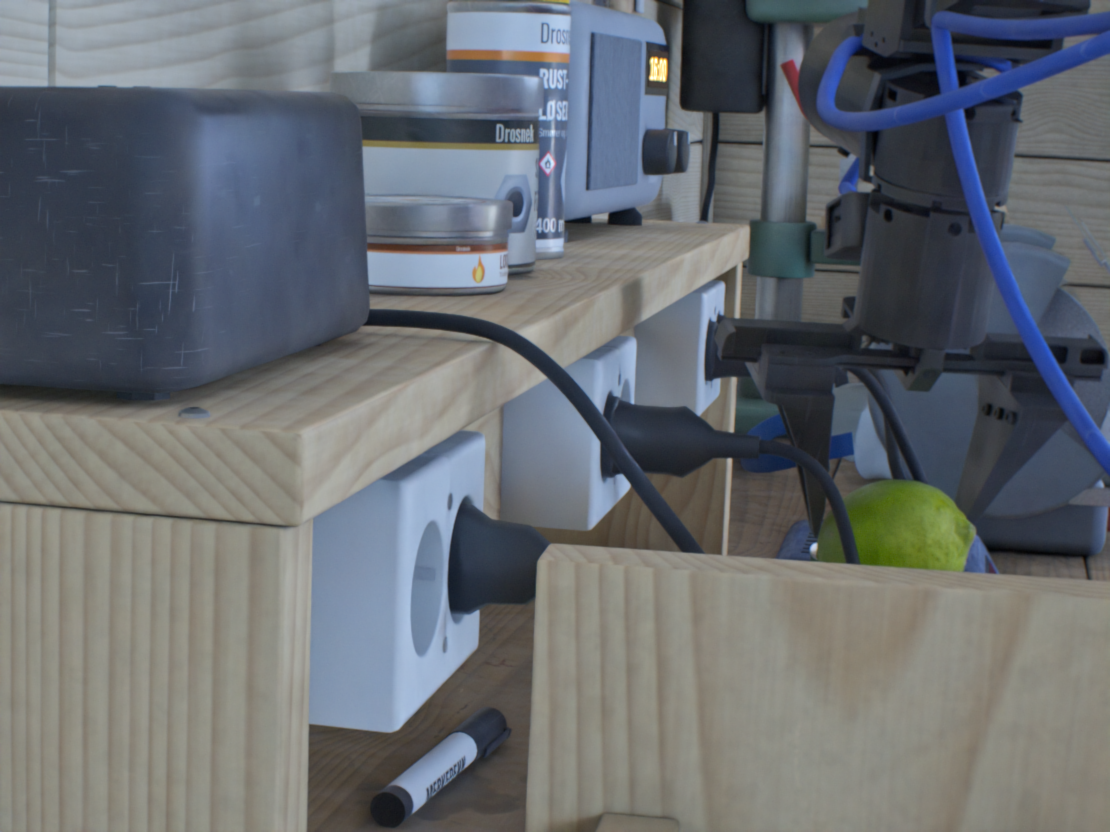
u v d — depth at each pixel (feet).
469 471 2.109
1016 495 4.586
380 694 1.919
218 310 1.640
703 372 3.905
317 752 3.305
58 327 1.605
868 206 2.995
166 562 1.559
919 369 2.798
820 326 2.864
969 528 2.872
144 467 1.553
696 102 6.638
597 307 2.642
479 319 2.095
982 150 2.671
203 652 1.562
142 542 1.563
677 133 4.117
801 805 1.695
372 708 1.924
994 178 2.696
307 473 1.527
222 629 1.554
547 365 2.072
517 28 3.133
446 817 3.014
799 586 1.667
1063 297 4.538
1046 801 1.643
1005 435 2.847
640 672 1.711
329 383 1.768
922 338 2.774
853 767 1.679
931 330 2.767
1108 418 5.462
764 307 6.737
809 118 2.994
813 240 6.636
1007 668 1.635
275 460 1.521
